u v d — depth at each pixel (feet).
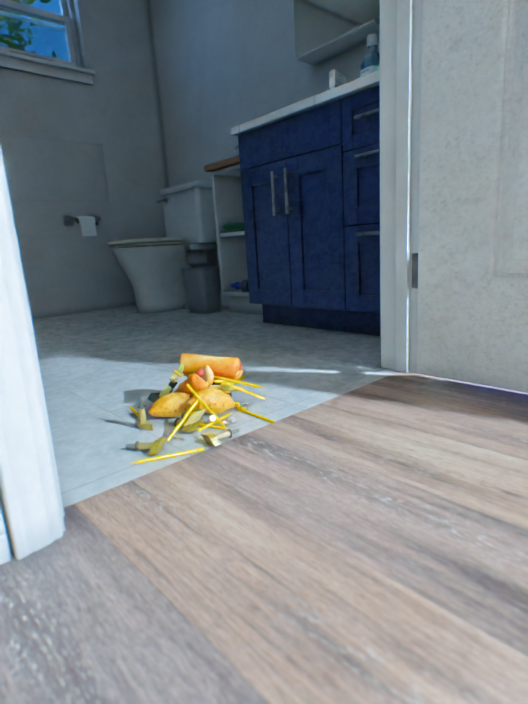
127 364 5.006
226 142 9.303
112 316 9.126
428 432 2.775
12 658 1.393
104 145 10.069
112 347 6.000
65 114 9.480
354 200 5.255
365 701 1.193
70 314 9.892
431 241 3.530
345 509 2.032
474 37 3.062
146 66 10.502
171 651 1.374
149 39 10.481
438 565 1.657
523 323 3.156
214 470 2.466
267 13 7.911
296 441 2.763
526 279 3.096
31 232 9.301
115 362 5.137
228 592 1.589
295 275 6.166
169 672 1.308
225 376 3.457
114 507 2.171
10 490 1.791
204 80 9.449
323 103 5.297
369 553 1.740
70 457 2.750
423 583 1.576
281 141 5.909
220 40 8.884
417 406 3.212
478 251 3.287
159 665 1.331
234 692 1.237
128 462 2.630
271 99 8.198
